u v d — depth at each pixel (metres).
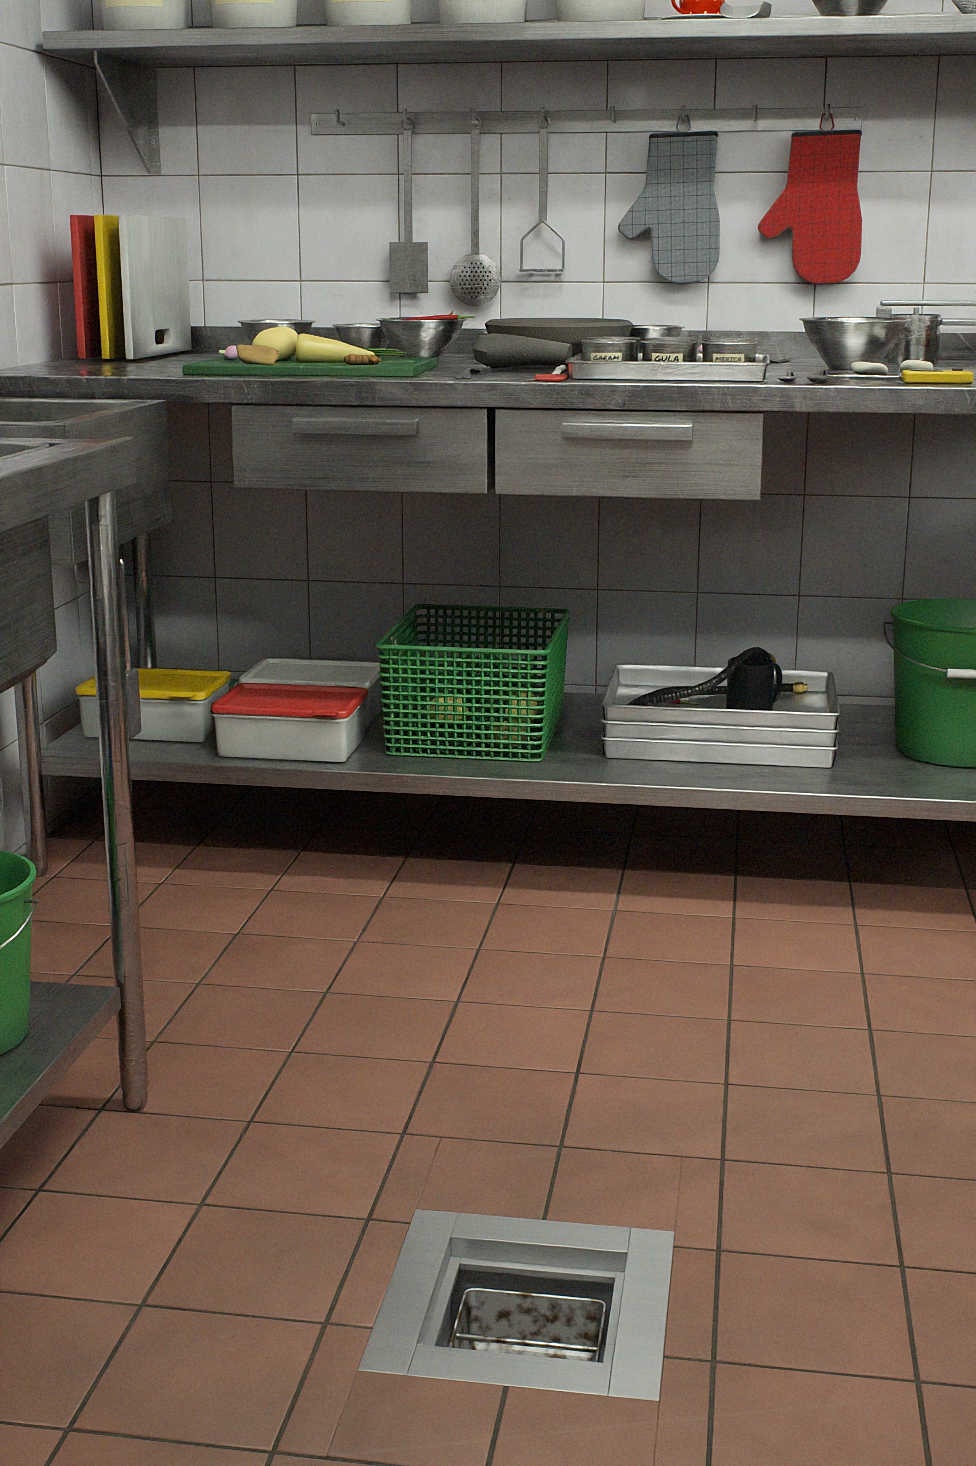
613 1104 2.227
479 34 2.910
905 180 3.144
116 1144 2.125
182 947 2.727
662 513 3.376
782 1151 2.111
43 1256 1.888
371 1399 1.654
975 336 3.174
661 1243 1.915
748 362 2.624
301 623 3.553
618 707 2.943
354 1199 2.003
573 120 3.204
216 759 2.971
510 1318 1.915
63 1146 2.120
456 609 3.257
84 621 3.387
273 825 3.308
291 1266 1.870
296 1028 2.443
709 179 3.155
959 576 3.318
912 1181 2.043
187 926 2.812
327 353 2.833
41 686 3.195
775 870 3.071
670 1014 2.490
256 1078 2.295
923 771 2.908
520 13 2.997
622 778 2.867
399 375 2.735
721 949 2.722
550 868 3.079
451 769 2.916
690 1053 2.369
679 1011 2.500
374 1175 2.055
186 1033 2.427
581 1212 1.976
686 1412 1.636
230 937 2.767
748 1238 1.925
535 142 3.229
